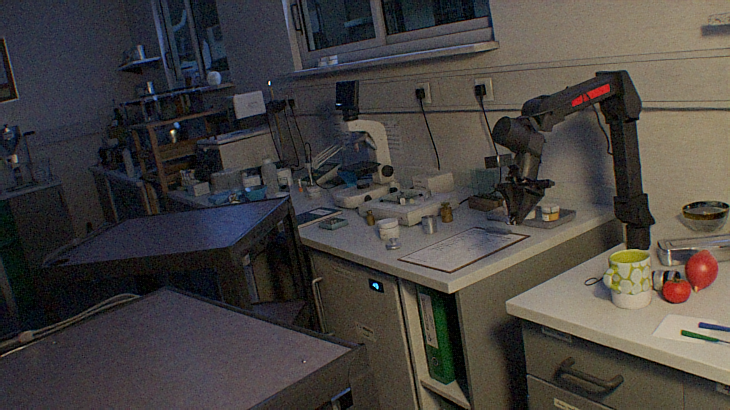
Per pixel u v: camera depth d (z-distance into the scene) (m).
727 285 1.285
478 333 1.687
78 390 1.010
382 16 2.914
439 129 2.675
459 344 1.877
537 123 1.384
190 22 5.005
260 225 1.936
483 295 1.680
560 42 2.020
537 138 1.372
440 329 1.829
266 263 2.957
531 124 1.369
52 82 6.118
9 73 5.880
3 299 4.845
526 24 2.118
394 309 1.934
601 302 1.336
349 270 2.113
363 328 2.145
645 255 1.291
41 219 5.546
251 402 0.889
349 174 2.785
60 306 4.986
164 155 4.025
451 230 2.037
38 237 5.548
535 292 1.454
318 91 3.357
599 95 1.435
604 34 1.871
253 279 2.978
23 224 5.466
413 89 2.672
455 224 2.093
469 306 1.658
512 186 1.399
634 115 1.469
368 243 2.062
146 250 1.850
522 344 1.784
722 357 1.030
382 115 3.001
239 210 2.163
